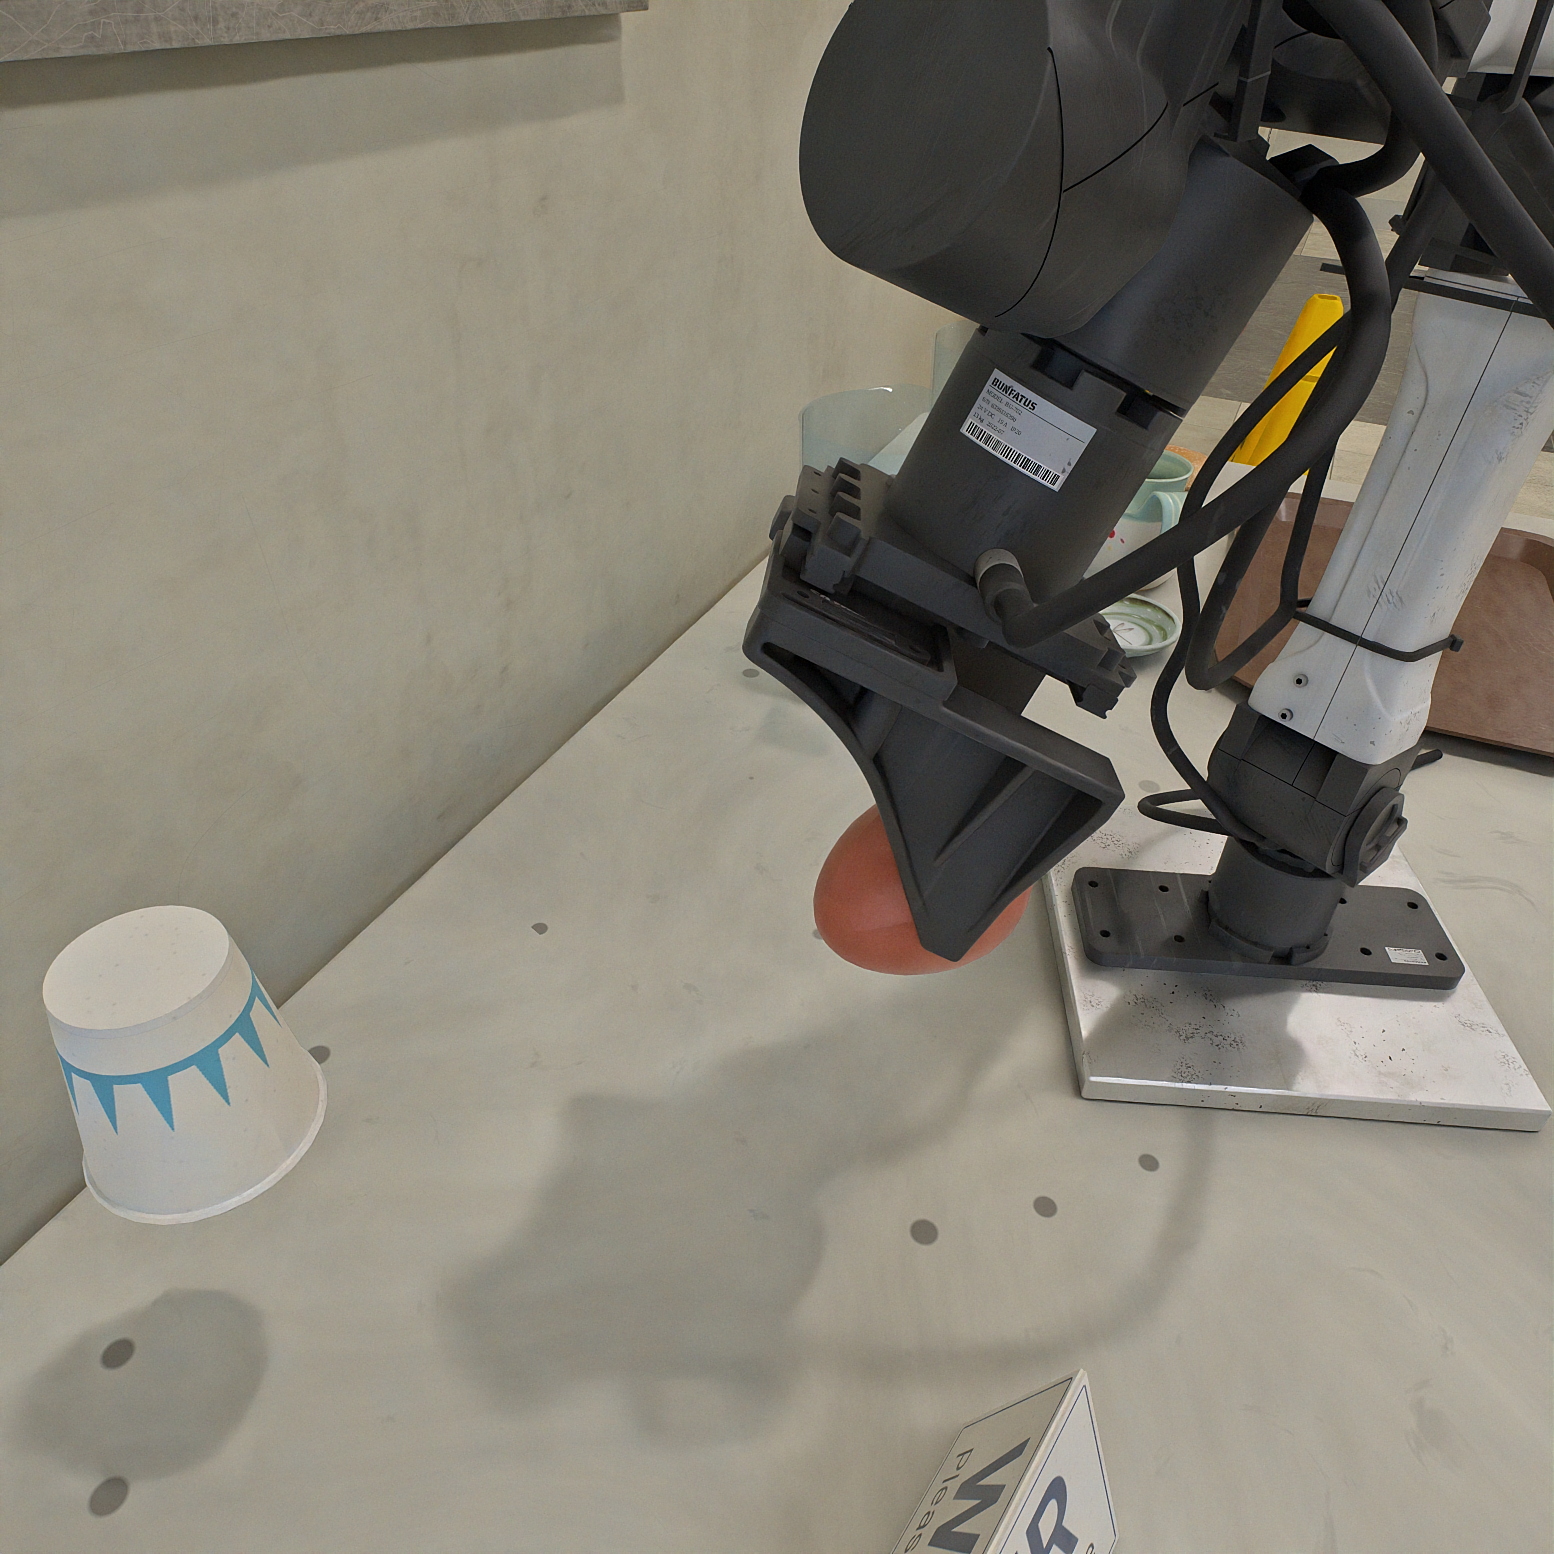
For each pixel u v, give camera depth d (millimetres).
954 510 278
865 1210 505
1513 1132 549
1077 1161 529
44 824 481
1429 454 449
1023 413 265
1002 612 249
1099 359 256
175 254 463
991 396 268
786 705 830
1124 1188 518
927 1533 380
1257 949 595
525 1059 566
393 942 628
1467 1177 528
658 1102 548
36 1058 510
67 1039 293
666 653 884
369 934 632
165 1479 411
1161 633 908
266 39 449
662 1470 418
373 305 568
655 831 711
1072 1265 487
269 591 558
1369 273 231
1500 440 432
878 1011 598
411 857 728
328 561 589
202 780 553
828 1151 529
